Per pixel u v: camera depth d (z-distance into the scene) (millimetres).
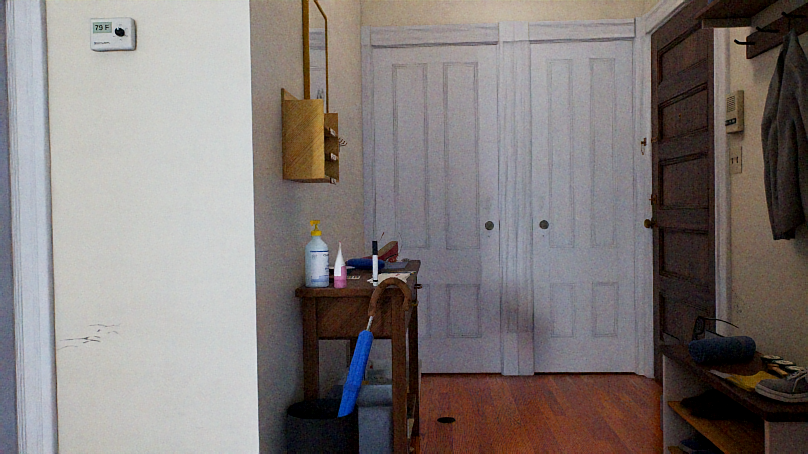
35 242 1684
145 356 1695
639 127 3995
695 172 3285
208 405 1688
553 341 4074
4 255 275
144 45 1678
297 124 1977
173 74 1675
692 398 2580
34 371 1693
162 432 1696
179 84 1675
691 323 3369
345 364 3214
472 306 4108
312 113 1974
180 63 1674
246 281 1676
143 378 1696
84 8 1684
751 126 2649
